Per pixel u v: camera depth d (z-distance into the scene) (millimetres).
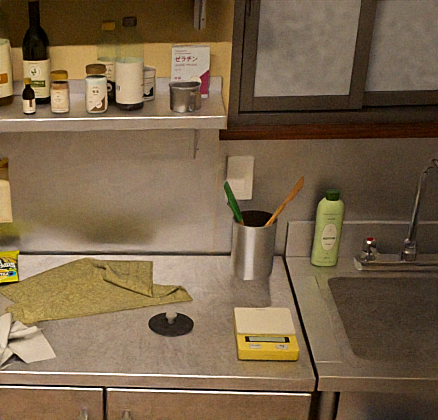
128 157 2193
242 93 2120
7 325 1933
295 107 2122
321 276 2150
